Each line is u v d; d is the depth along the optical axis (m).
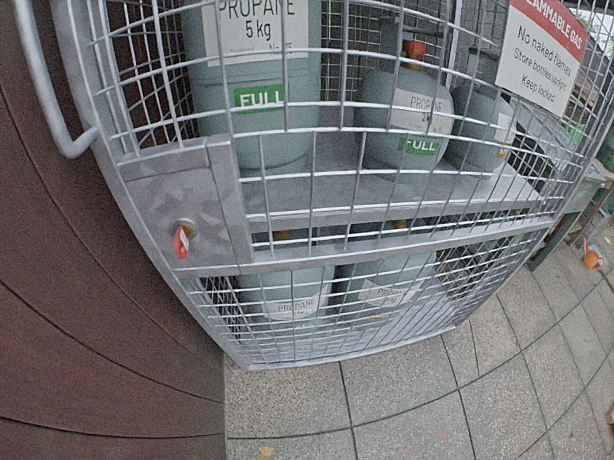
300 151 0.396
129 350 0.299
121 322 0.298
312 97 0.342
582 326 0.665
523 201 0.405
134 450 0.203
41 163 0.156
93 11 0.096
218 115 0.319
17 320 0.107
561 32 0.085
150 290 0.417
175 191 0.228
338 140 0.550
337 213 0.373
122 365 0.270
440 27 0.634
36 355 0.119
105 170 0.191
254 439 0.640
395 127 0.340
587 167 0.240
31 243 0.144
